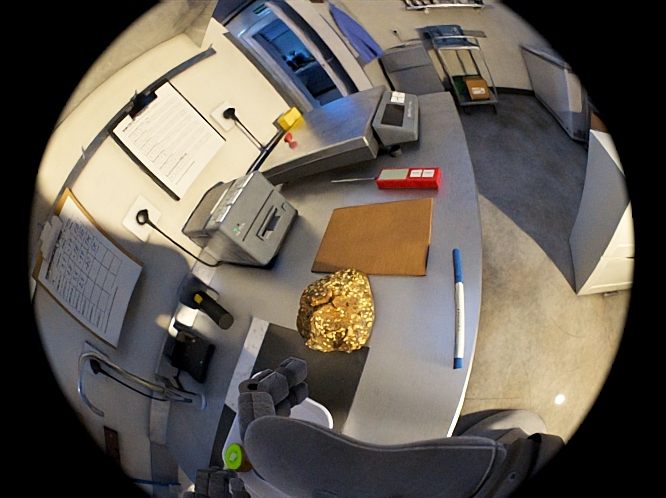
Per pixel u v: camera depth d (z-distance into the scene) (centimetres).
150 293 42.0
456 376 18.4
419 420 17.6
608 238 24.3
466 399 73.4
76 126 14.3
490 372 74.0
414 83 170.1
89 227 25.1
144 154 36.0
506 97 154.2
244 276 47.1
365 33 121.1
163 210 45.3
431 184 32.4
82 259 23.4
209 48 41.1
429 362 20.9
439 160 35.5
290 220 46.1
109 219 32.2
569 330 52.7
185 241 50.8
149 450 24.6
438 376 19.5
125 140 30.2
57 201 14.9
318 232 41.7
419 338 23.0
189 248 51.8
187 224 47.6
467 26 98.2
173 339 44.2
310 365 27.8
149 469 18.8
